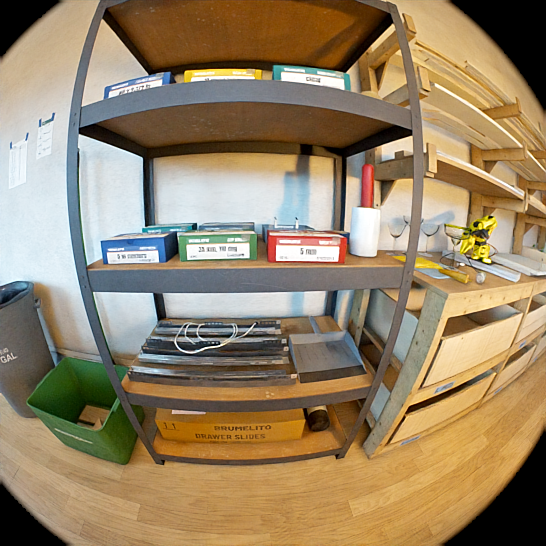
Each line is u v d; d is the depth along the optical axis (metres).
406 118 0.378
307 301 1.071
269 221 0.950
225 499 0.586
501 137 0.506
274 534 0.438
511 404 0.637
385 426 0.661
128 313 1.042
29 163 0.751
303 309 1.083
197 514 0.507
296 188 0.914
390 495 0.507
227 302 1.050
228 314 1.069
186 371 0.655
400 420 0.621
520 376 0.790
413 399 0.592
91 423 0.814
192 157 0.851
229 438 0.753
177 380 0.615
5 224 0.828
